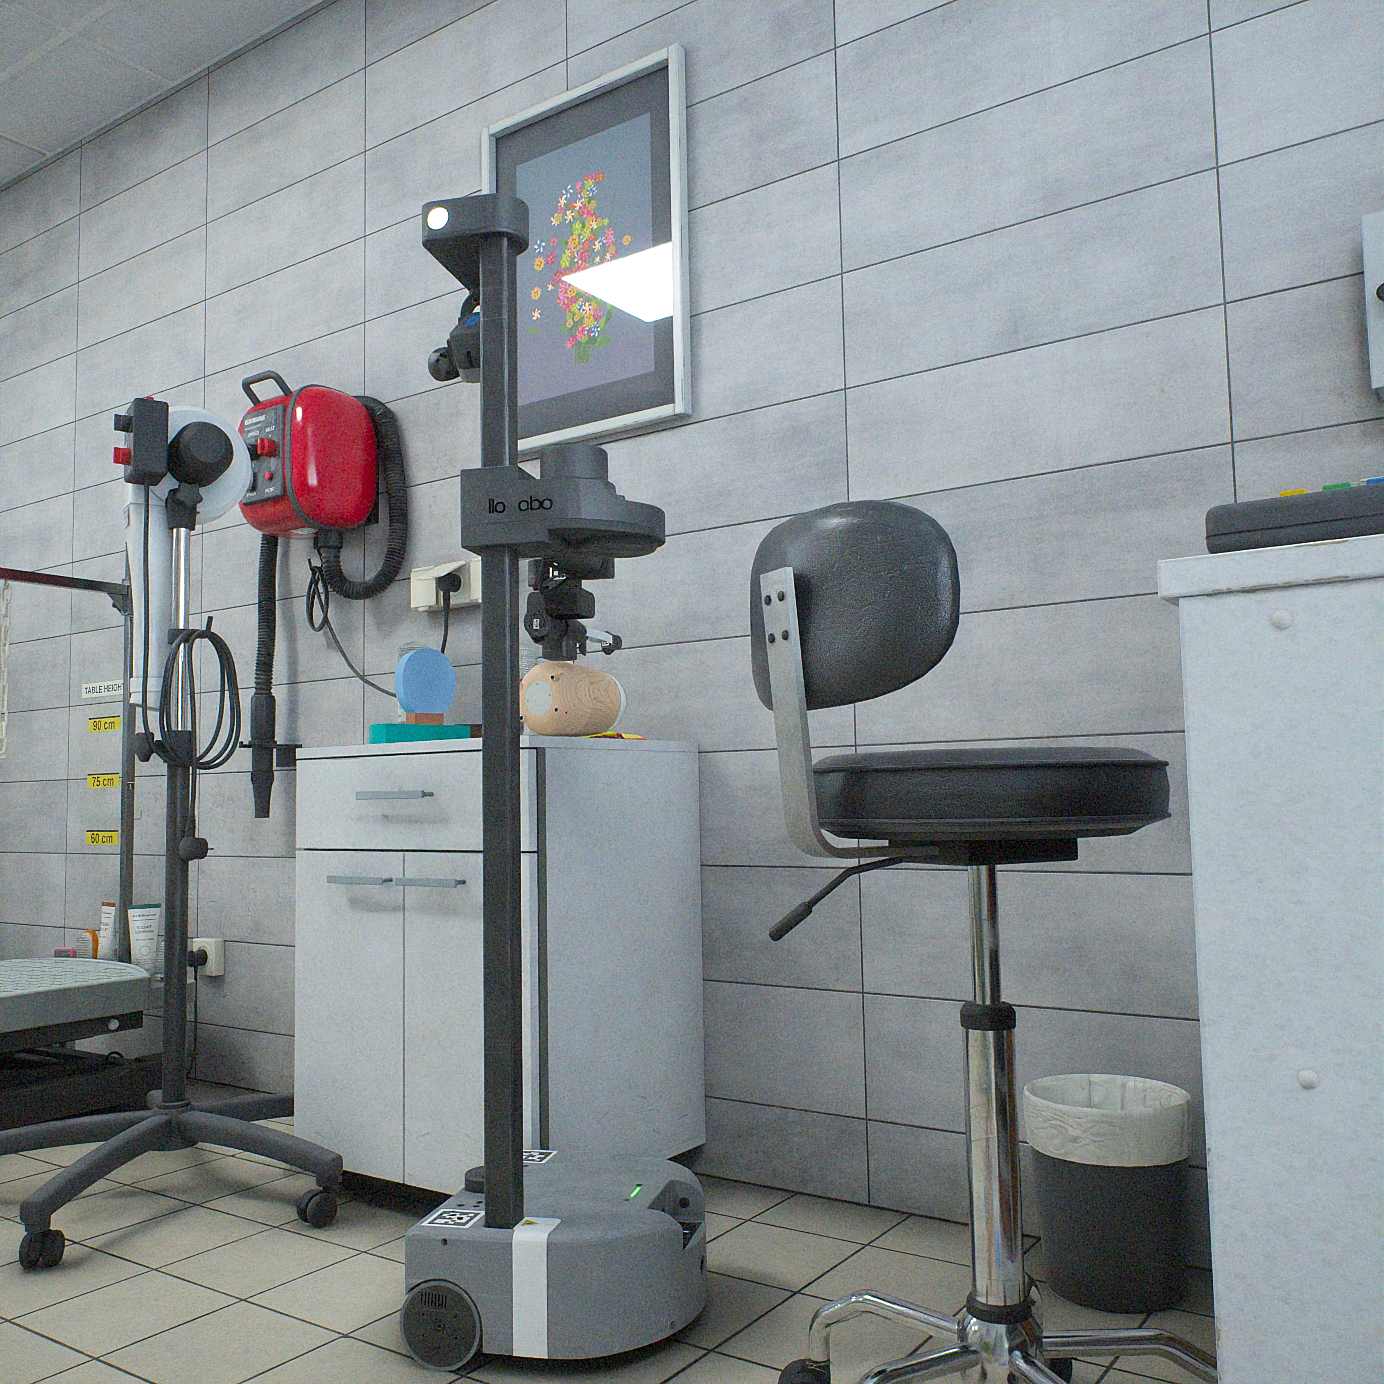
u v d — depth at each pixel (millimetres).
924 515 1049
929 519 1046
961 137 1997
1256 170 1740
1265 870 757
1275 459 1705
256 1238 1897
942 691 1963
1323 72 1698
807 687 1115
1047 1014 1841
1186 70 1802
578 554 1649
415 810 1979
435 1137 1914
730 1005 2154
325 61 2934
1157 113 1822
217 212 3147
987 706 1920
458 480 2604
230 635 3019
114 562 3327
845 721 2058
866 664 1059
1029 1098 1656
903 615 1039
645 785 2081
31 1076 2534
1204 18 1792
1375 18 1665
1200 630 786
